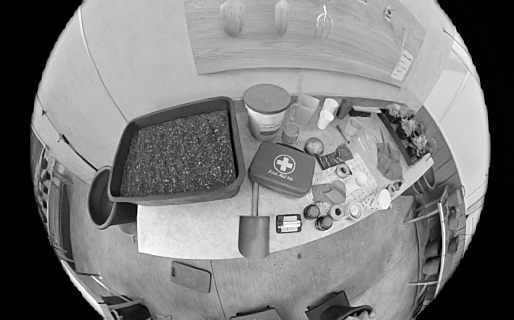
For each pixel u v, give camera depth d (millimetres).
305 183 511
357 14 351
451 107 508
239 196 565
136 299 476
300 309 711
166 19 313
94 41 172
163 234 443
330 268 959
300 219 503
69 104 276
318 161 665
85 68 235
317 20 377
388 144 701
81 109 384
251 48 515
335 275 905
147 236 422
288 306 746
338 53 562
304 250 1090
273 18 407
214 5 320
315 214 480
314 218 479
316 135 753
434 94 789
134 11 204
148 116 540
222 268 974
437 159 887
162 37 373
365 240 1079
